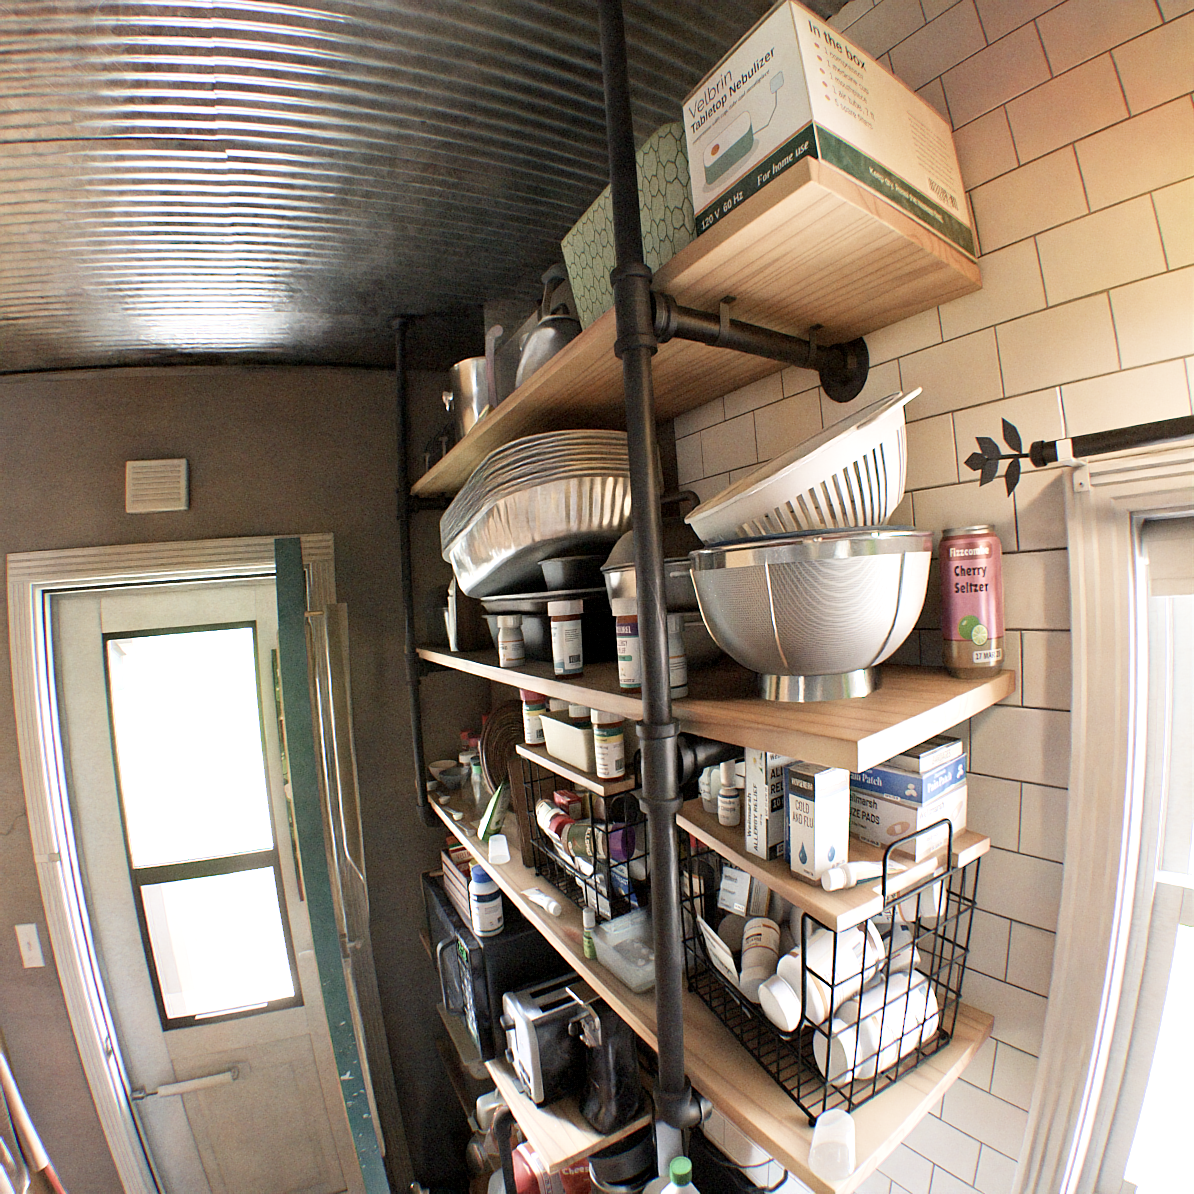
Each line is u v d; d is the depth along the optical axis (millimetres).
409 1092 1701
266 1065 1574
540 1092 1025
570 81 761
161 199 803
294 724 894
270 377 1581
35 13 395
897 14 554
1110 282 411
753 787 551
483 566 1020
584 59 714
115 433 1346
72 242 812
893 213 434
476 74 724
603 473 871
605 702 673
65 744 1327
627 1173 982
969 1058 494
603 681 749
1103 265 414
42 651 1246
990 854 549
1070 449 413
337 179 889
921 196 460
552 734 953
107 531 1335
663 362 738
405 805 1761
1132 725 418
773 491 480
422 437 1823
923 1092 456
